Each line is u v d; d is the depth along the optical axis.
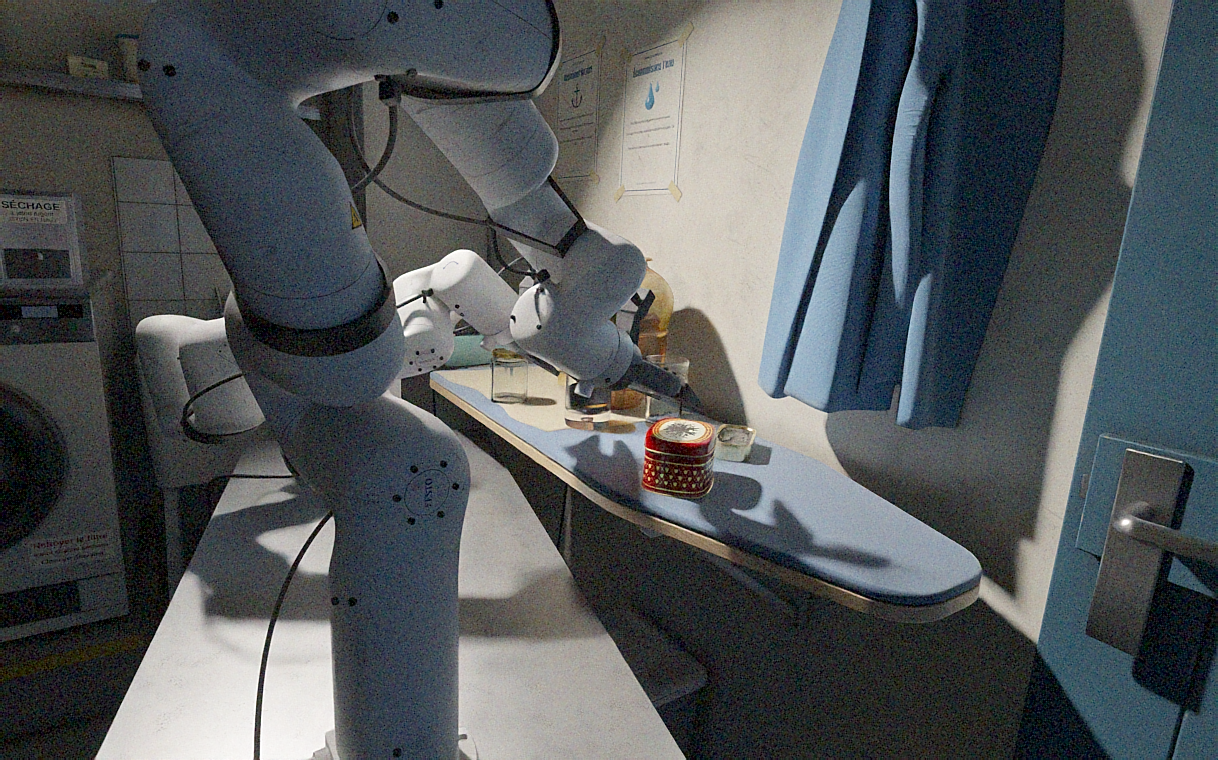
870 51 0.777
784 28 1.038
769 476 0.929
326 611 0.754
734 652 1.247
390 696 0.467
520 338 0.654
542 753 0.565
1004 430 0.799
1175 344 0.543
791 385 0.912
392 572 0.445
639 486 0.868
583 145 1.573
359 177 1.922
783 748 1.156
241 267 0.373
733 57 1.136
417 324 0.806
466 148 0.507
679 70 1.257
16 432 1.439
